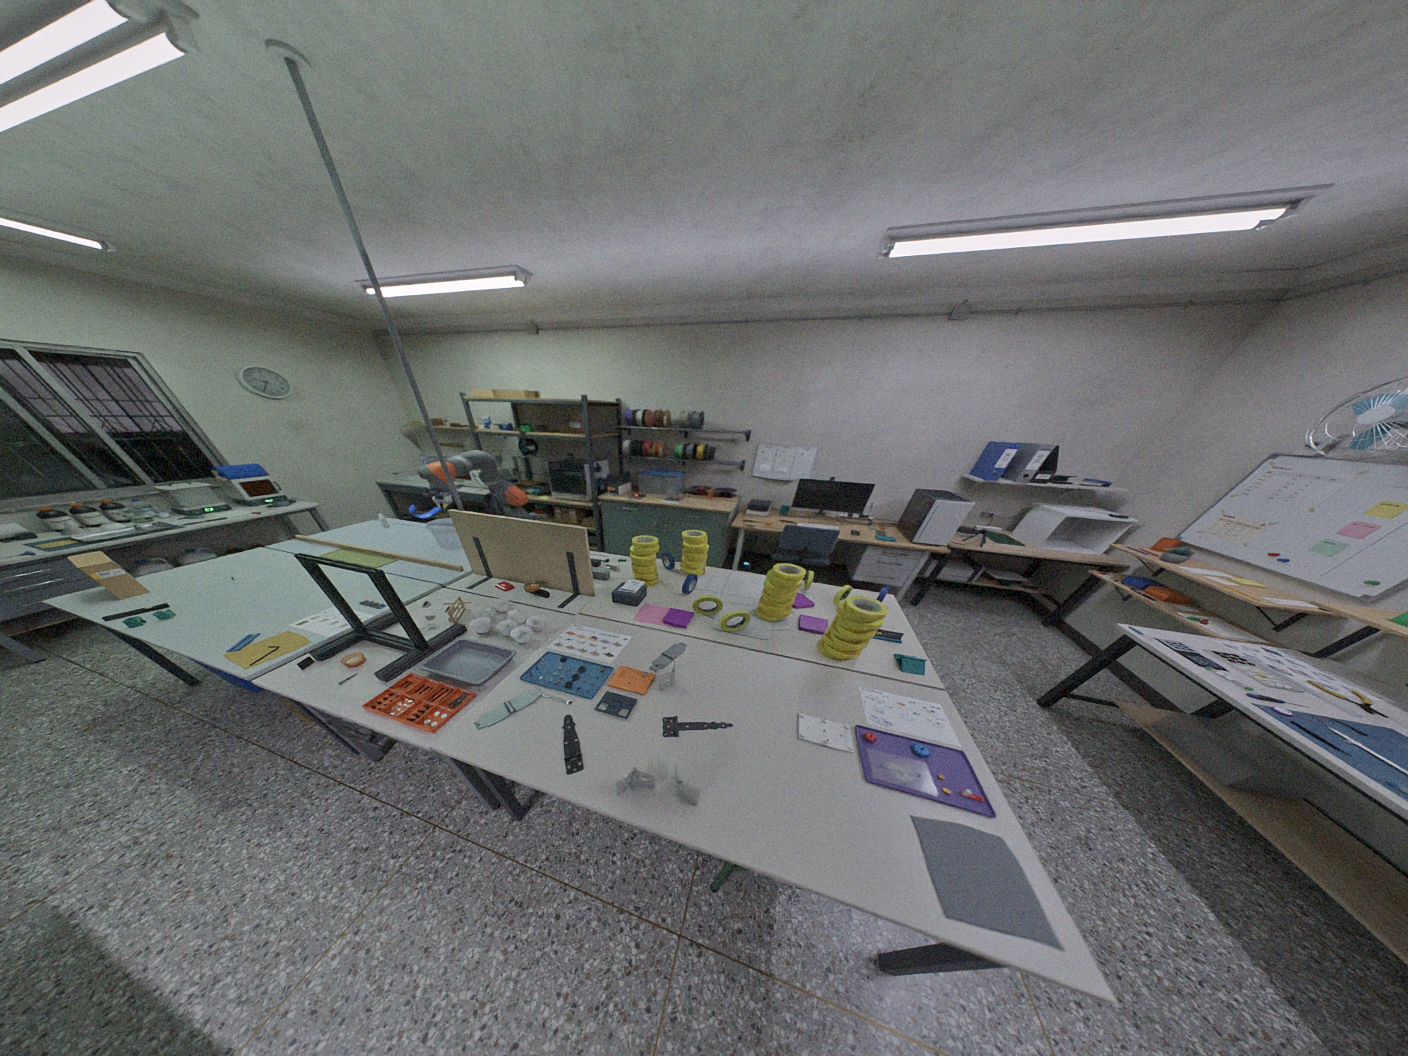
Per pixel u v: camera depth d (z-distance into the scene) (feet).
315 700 3.077
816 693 3.273
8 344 6.003
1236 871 3.679
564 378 9.819
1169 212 3.846
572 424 8.985
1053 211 4.008
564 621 4.342
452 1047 2.522
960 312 6.610
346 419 10.728
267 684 3.232
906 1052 2.562
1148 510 6.678
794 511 9.937
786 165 3.421
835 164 3.385
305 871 3.438
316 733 4.870
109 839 3.636
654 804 2.302
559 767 2.519
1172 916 3.323
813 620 4.351
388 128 3.124
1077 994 2.849
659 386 9.171
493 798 3.880
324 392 10.076
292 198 4.256
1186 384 6.363
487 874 3.461
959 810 2.326
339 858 3.545
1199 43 2.221
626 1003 2.734
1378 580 4.005
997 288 6.253
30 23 2.261
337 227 4.928
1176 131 2.882
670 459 9.641
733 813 2.265
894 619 4.531
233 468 8.257
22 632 6.110
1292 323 5.327
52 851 3.526
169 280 7.205
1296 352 5.200
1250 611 4.986
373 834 3.751
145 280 6.996
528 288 7.180
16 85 2.714
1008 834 2.199
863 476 8.964
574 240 5.079
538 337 9.366
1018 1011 2.757
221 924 3.074
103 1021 2.580
